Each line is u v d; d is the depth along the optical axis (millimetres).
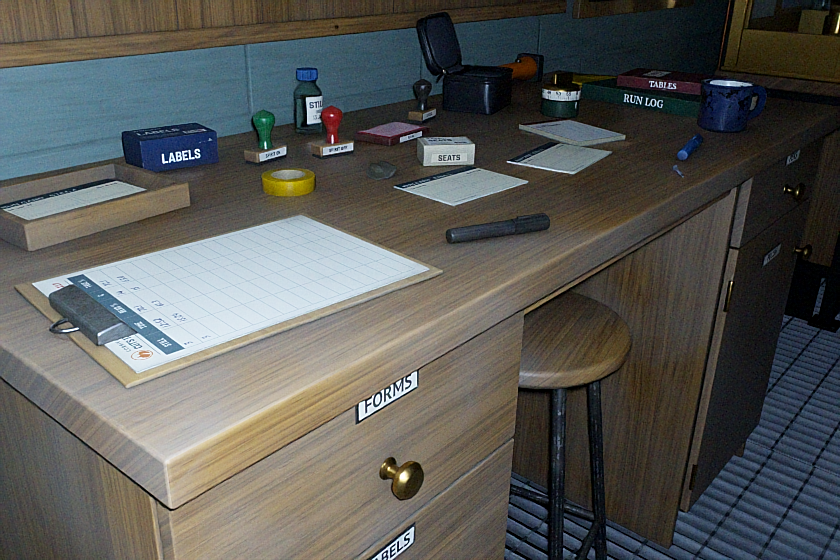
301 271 741
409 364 649
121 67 1124
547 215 870
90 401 538
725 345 1482
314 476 633
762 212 1427
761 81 2519
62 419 571
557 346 1175
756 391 1794
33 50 996
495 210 938
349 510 684
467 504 852
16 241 798
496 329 795
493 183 1036
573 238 854
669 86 1552
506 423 870
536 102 1583
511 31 1833
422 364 664
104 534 613
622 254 1045
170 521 529
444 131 1325
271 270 742
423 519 787
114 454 527
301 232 840
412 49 1587
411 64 1597
